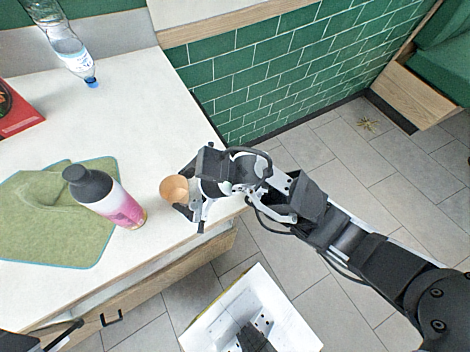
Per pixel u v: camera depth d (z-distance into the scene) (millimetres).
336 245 370
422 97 1605
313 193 323
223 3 741
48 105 583
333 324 1196
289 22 927
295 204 299
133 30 652
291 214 318
